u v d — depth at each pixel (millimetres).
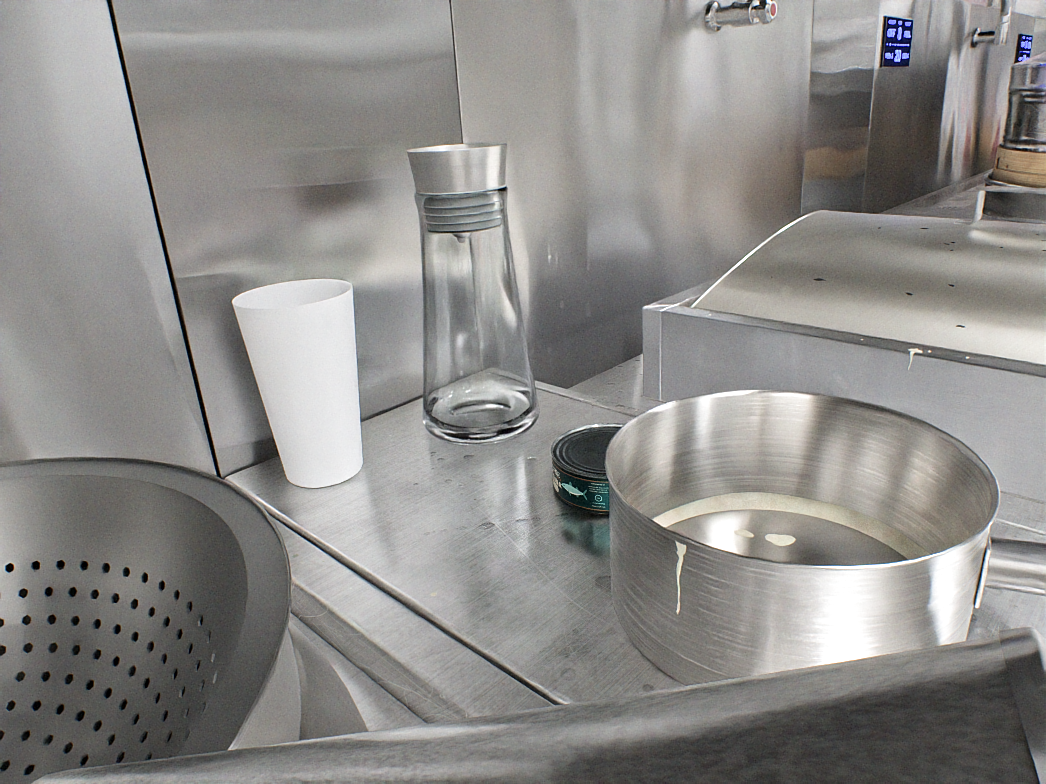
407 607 436
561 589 434
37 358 483
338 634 432
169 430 560
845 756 63
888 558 434
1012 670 60
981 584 340
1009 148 1442
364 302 664
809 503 485
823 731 66
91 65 470
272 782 105
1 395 472
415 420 683
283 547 265
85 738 298
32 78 448
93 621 325
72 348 498
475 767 86
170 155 518
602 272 912
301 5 563
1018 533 453
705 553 319
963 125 1915
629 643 387
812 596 303
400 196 668
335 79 597
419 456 612
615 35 835
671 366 825
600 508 504
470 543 485
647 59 886
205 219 546
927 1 1541
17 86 443
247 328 518
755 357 747
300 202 598
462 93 695
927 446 410
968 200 1840
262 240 582
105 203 494
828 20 1217
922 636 315
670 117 946
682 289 1055
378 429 669
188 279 546
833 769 62
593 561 458
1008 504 601
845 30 1273
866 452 449
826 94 1268
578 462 520
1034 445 590
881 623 306
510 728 89
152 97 501
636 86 882
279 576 251
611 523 393
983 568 337
